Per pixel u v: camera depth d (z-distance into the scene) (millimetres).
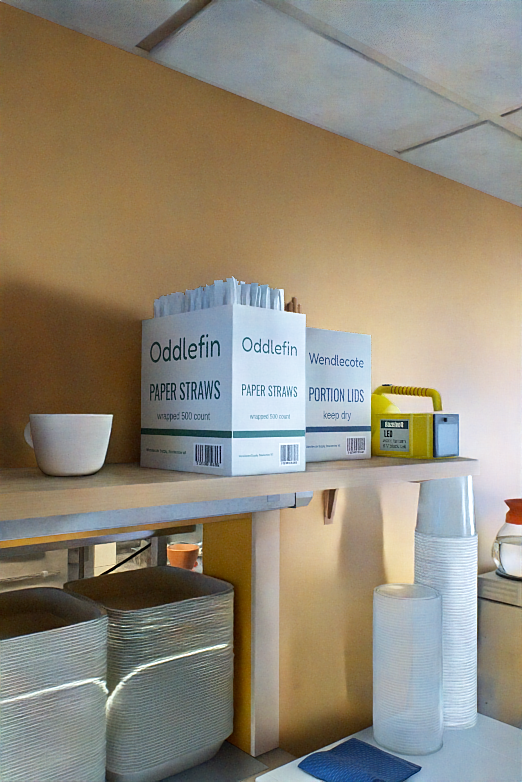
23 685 911
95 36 990
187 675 1080
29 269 924
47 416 759
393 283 1433
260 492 804
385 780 1026
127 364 1018
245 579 1173
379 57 1049
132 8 917
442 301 1547
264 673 1162
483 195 1668
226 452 801
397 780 1034
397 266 1443
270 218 1211
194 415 850
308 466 954
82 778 960
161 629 1051
